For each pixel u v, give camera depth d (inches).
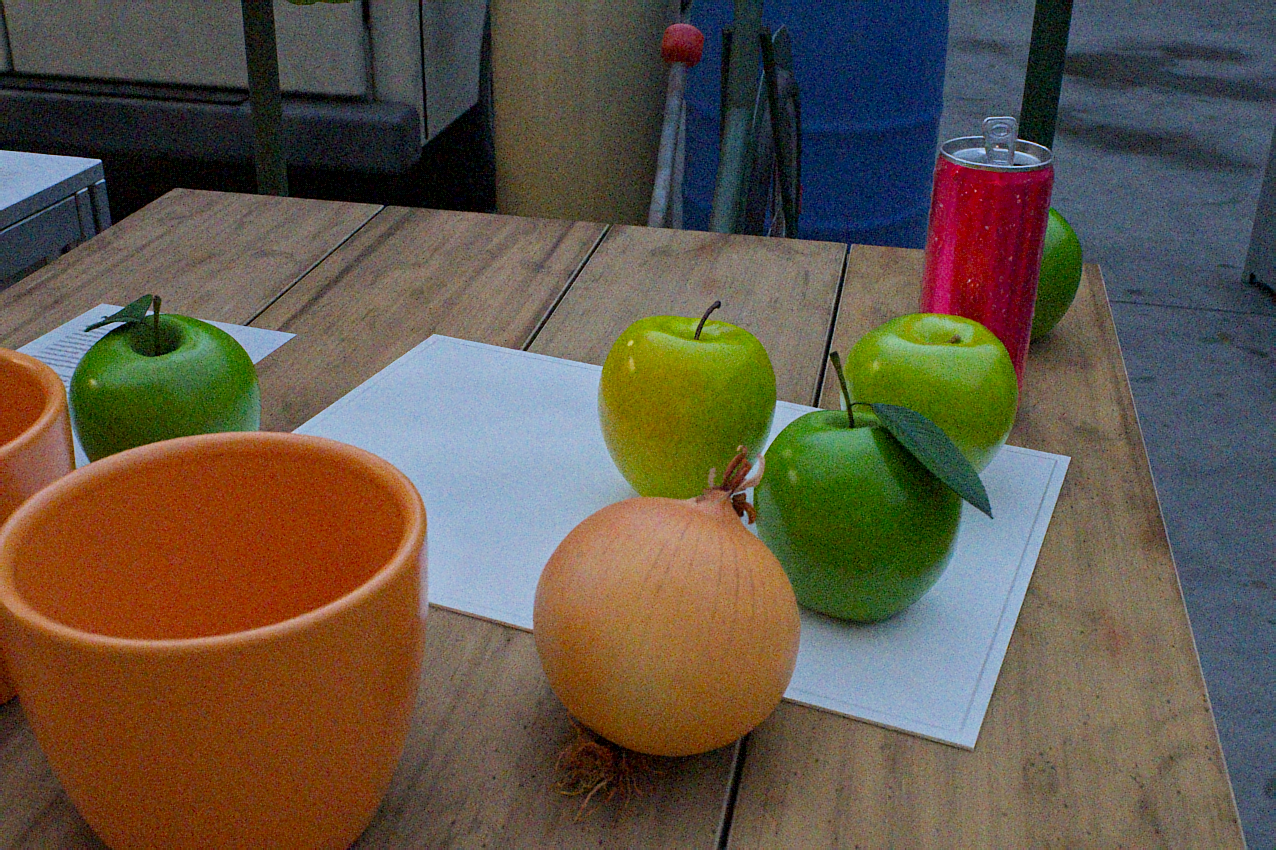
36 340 30.22
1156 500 24.89
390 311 32.05
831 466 20.04
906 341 23.55
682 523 17.46
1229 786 18.24
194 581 18.32
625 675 16.81
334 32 103.34
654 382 22.42
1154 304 117.42
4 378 20.11
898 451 20.08
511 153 107.74
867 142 95.63
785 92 73.85
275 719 14.56
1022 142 26.33
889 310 32.63
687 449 22.54
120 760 14.60
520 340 30.70
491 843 17.08
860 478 19.86
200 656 13.92
